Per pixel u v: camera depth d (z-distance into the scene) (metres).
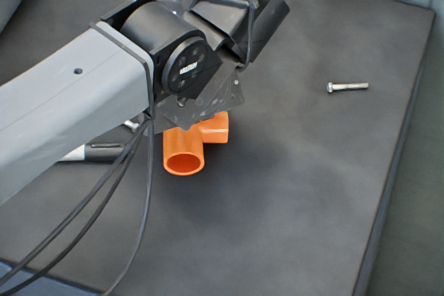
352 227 0.918
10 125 0.619
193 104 0.775
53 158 0.641
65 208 0.934
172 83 0.701
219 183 0.950
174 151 0.925
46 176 0.956
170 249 0.906
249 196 0.940
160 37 0.688
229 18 0.758
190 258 0.900
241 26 0.761
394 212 1.449
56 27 1.077
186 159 0.962
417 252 1.515
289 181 0.950
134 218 0.926
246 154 0.970
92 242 0.911
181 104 0.751
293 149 0.974
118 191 0.945
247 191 0.944
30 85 0.648
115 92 0.657
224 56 0.776
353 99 1.012
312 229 0.917
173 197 0.940
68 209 0.933
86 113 0.643
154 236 0.914
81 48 0.674
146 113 0.718
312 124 0.992
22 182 0.628
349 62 1.042
